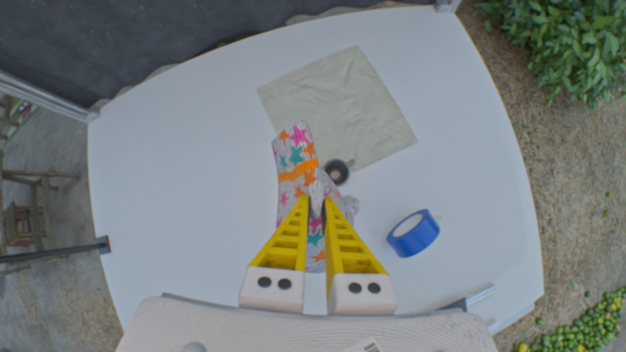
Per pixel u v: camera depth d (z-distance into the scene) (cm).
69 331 124.8
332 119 56.9
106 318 125.5
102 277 129.0
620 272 106.4
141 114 59.9
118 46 44.9
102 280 128.8
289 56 59.4
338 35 59.6
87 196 136.1
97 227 57.0
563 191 120.1
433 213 53.6
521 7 90.0
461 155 54.7
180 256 55.1
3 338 124.8
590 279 110.1
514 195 52.8
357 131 56.3
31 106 153.4
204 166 57.2
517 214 52.2
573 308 108.9
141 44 48.7
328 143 56.3
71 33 31.6
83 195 136.4
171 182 57.2
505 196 53.0
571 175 121.1
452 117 55.8
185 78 60.3
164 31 47.3
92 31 35.6
